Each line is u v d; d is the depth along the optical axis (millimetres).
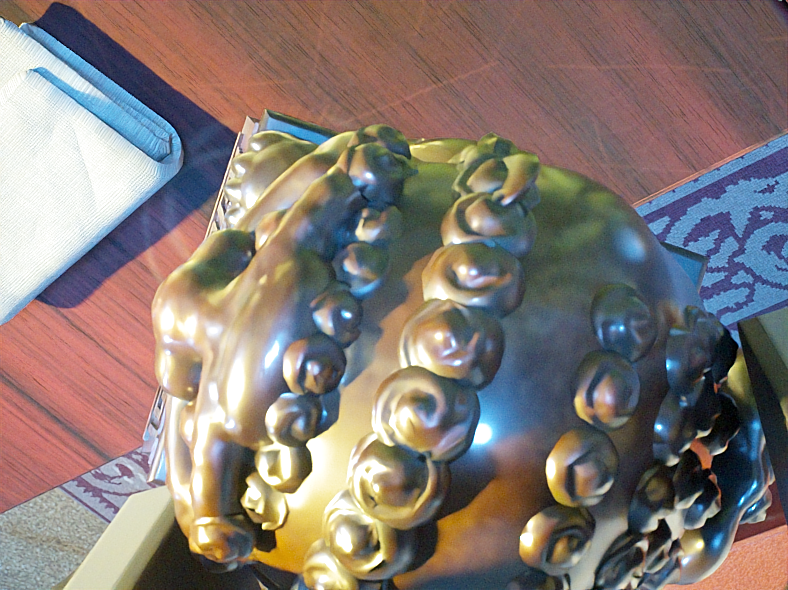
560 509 92
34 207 374
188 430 100
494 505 91
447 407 89
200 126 374
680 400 98
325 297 94
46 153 360
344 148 107
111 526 116
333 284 94
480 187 98
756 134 347
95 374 455
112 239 409
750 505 145
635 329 93
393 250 96
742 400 145
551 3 330
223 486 96
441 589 93
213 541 97
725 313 1227
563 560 91
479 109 356
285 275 94
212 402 96
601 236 98
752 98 340
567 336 93
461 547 92
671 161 358
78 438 481
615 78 343
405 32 343
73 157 360
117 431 475
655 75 340
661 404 97
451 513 91
